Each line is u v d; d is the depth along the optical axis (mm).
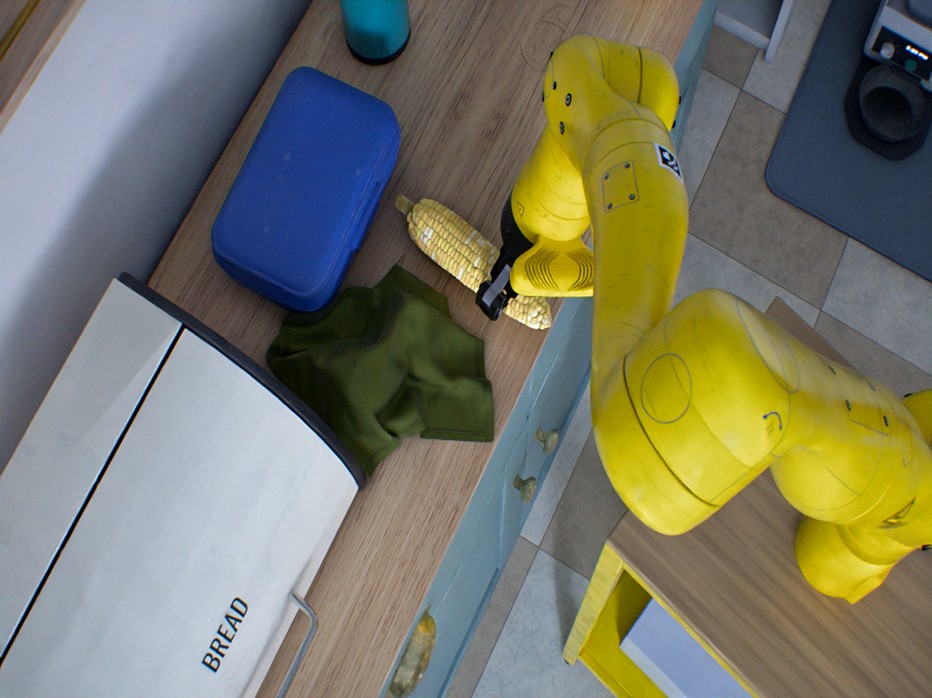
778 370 610
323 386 1145
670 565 1228
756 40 2313
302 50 1311
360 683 1097
